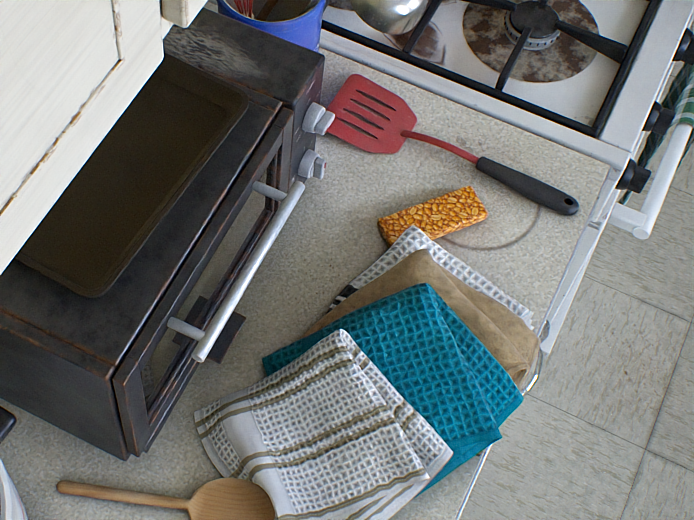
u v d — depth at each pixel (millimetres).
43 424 1096
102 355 900
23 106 545
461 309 1104
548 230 1222
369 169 1264
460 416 1044
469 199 1225
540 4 1399
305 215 1230
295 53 1073
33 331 911
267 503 1045
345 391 1051
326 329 1099
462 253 1205
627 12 1423
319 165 1156
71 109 596
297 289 1180
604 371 2134
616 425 2075
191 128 1022
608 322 2191
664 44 1382
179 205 978
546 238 1217
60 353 901
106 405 943
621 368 2138
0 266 598
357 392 1043
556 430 2069
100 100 625
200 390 1117
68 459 1077
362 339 1076
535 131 1309
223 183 991
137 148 1009
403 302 1082
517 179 1237
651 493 2006
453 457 1048
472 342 1075
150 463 1076
